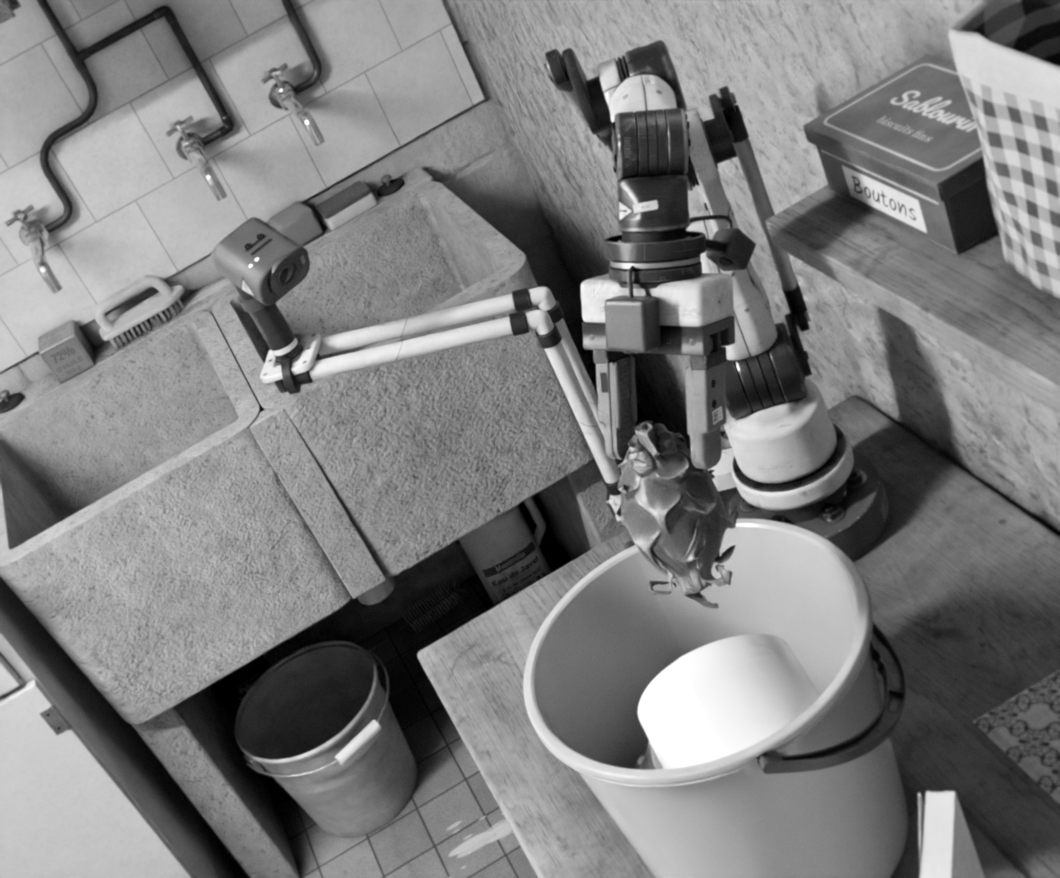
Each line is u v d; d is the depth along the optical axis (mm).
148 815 2264
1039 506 1414
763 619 1253
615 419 1033
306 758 2391
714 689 1070
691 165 1275
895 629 1372
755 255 1769
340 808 2492
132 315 2475
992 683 1277
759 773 1025
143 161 2420
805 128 1033
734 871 1095
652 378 2587
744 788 1032
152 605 2144
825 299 1630
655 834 1098
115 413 2466
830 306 1630
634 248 968
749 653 1087
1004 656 1295
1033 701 1243
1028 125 779
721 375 997
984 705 1262
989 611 1342
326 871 2515
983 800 1189
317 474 2134
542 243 2723
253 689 2596
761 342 1376
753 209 1686
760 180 1356
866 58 1243
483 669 1570
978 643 1318
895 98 1008
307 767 2415
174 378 2473
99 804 2198
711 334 984
